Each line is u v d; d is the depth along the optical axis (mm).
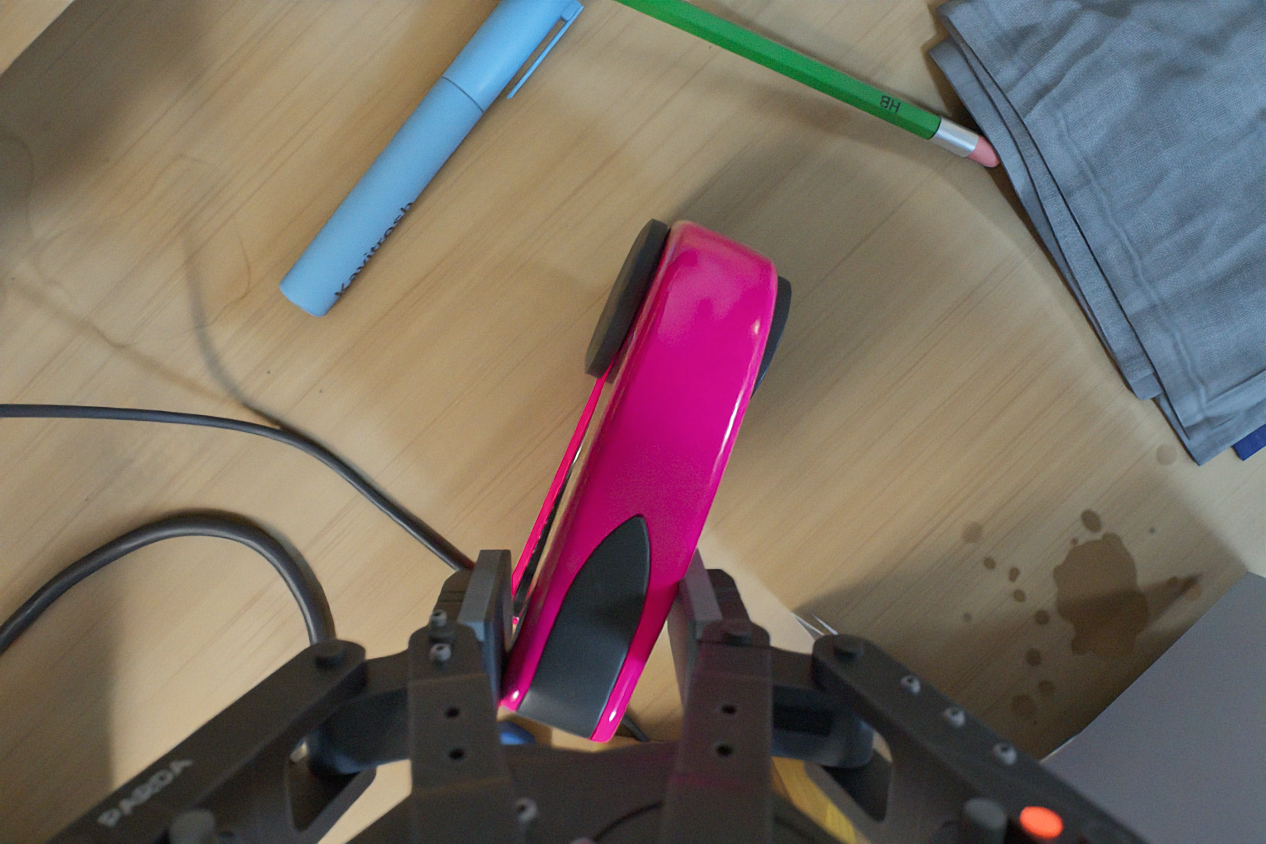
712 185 232
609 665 158
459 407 235
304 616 233
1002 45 225
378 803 246
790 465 243
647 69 228
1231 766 210
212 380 229
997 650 254
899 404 243
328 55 222
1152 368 242
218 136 222
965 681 254
